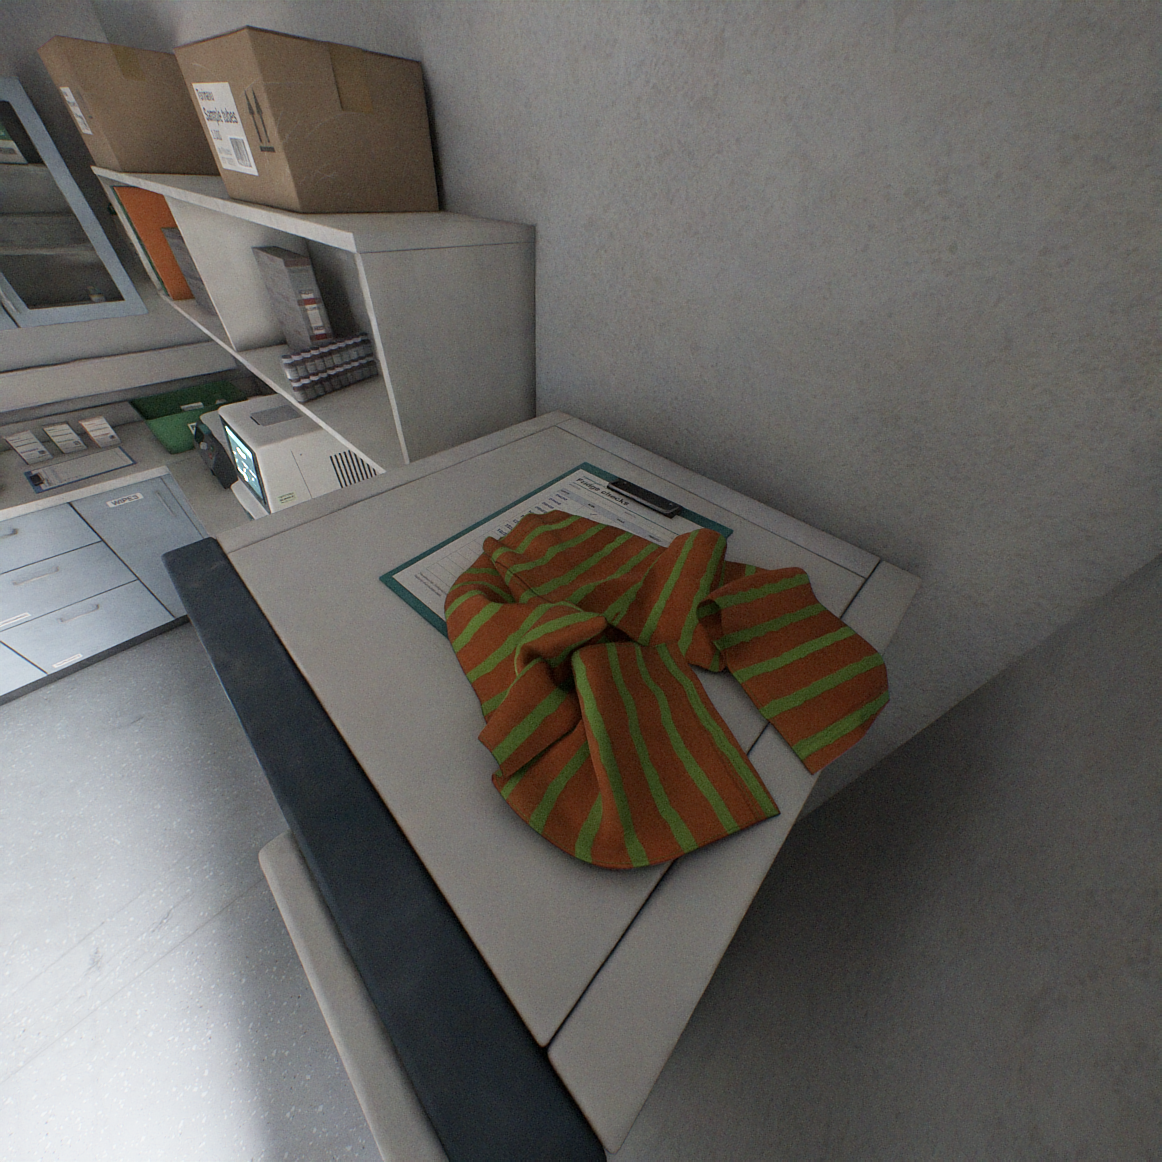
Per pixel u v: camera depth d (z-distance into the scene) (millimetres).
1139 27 267
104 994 1321
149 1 1198
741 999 543
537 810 266
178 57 636
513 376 763
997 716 429
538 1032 206
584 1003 214
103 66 1121
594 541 471
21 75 1503
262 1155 1122
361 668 348
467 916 237
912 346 411
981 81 316
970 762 418
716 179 459
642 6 435
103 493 1791
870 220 391
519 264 661
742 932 721
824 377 474
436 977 218
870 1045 295
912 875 382
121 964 1371
